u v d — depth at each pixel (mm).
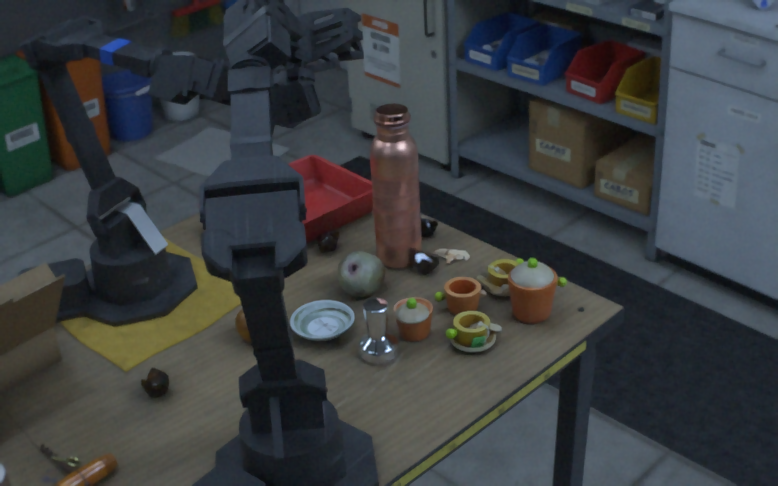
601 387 2766
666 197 3100
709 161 2922
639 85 3237
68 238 3623
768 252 2887
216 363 1474
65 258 3503
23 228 3707
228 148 4171
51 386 1441
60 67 1502
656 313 3043
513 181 3810
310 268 1680
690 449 2529
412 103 3840
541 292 1476
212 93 1317
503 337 1493
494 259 1675
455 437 1322
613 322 1531
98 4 4234
